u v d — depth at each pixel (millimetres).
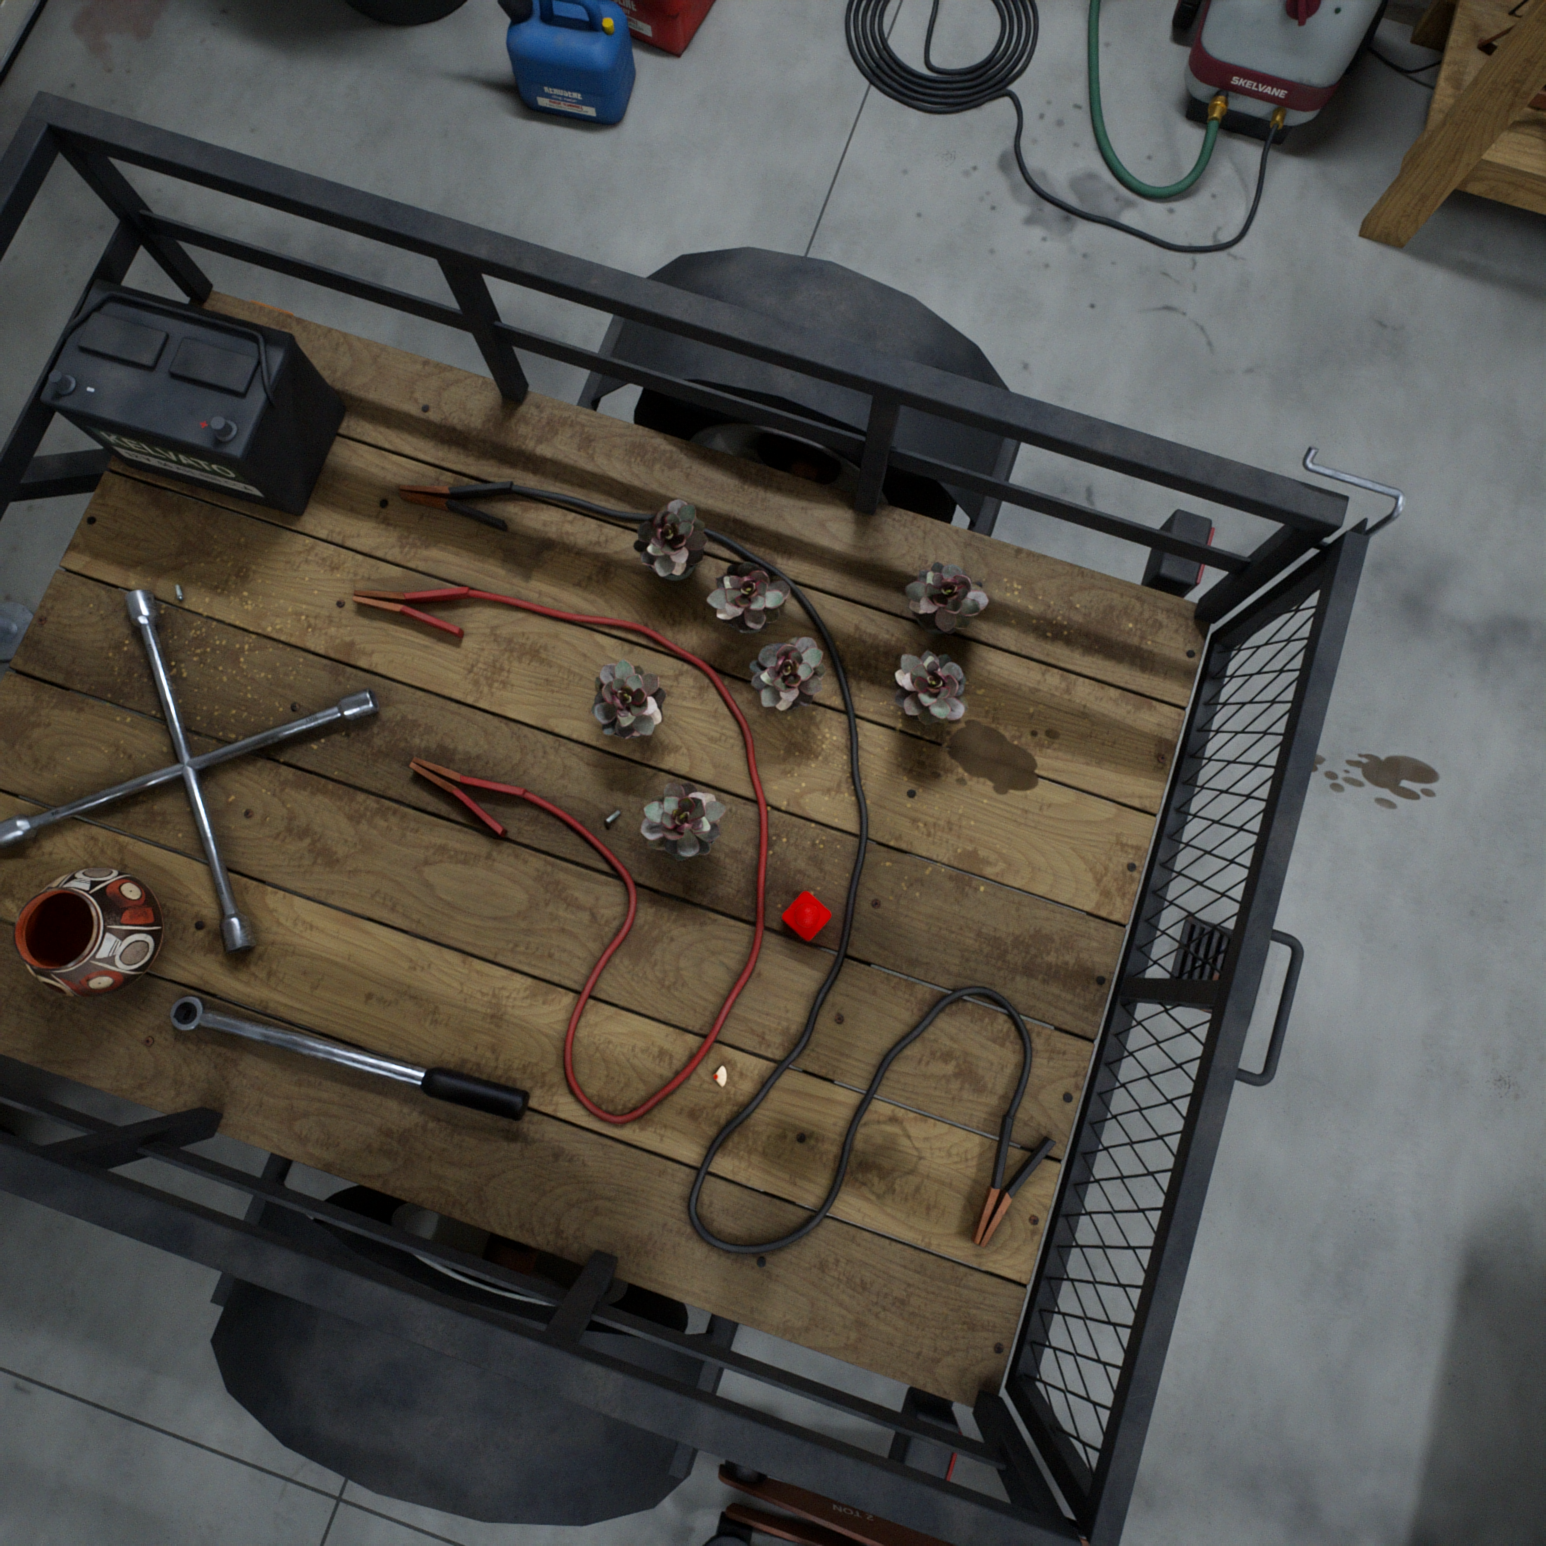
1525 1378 1676
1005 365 2003
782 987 1331
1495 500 1954
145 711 1392
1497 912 1813
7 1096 1144
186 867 1354
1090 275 2039
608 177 2076
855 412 1359
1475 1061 1767
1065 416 1119
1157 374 2000
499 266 1151
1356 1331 1688
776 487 1456
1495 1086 1759
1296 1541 1632
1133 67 2126
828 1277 1268
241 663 1405
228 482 1380
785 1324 1258
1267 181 2078
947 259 2044
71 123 1178
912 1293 1265
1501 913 1813
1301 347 2011
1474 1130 1746
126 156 1188
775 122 2100
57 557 1926
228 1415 1661
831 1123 1301
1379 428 1981
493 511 1447
